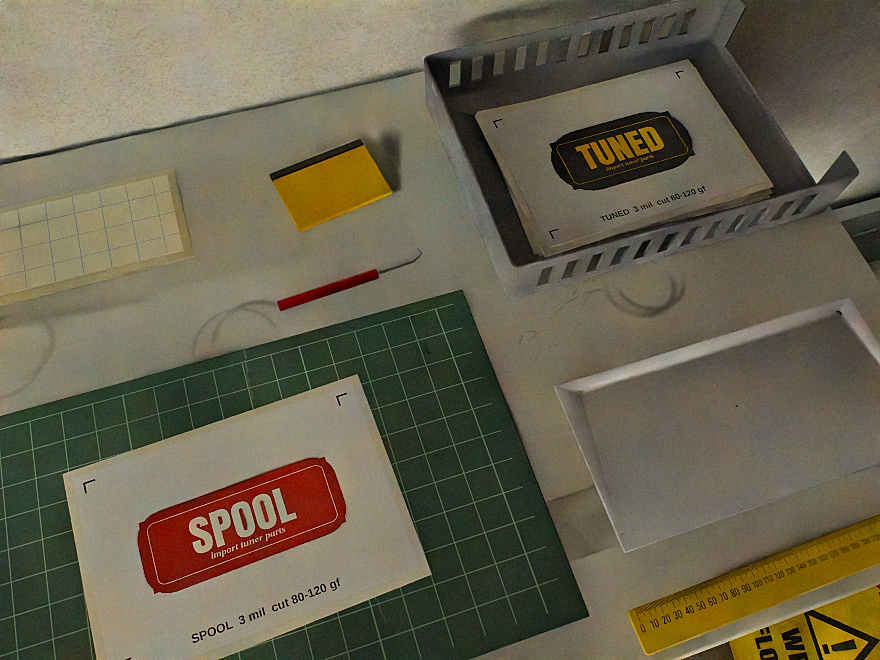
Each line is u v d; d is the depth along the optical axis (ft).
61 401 2.174
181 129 2.626
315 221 2.458
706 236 2.438
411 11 2.554
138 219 2.438
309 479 2.090
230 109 2.671
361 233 2.468
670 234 2.492
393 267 2.393
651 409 2.227
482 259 2.441
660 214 2.498
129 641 1.898
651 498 2.112
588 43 2.871
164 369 2.238
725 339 2.335
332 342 2.284
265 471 2.097
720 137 2.644
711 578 2.033
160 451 2.111
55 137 2.534
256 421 2.158
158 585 1.956
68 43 2.253
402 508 2.071
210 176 2.545
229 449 2.120
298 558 1.999
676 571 2.038
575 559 2.042
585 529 2.078
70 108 2.453
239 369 2.236
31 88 2.344
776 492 2.131
